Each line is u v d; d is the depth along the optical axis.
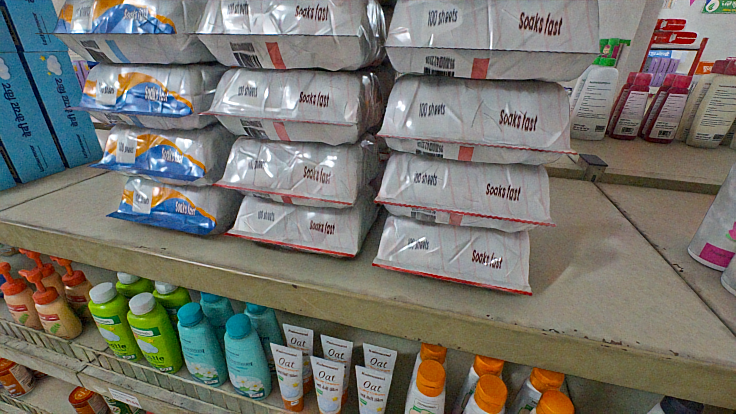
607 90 0.809
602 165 0.580
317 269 0.345
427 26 0.234
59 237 0.394
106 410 0.826
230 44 0.274
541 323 0.284
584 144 0.827
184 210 0.383
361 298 0.306
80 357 0.607
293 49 0.263
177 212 0.385
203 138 0.351
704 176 0.635
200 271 0.350
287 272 0.340
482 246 0.306
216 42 0.276
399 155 0.296
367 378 0.448
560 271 0.351
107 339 0.568
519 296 0.314
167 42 0.294
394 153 0.302
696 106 0.835
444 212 0.272
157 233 0.401
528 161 0.258
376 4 0.290
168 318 0.544
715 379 0.247
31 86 0.530
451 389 0.571
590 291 0.323
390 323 0.310
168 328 0.542
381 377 0.441
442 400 0.422
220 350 0.543
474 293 0.317
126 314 0.555
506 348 0.287
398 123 0.268
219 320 0.555
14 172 0.520
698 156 0.760
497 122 0.249
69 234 0.390
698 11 7.065
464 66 0.238
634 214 0.478
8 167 0.518
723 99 0.771
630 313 0.296
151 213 0.394
